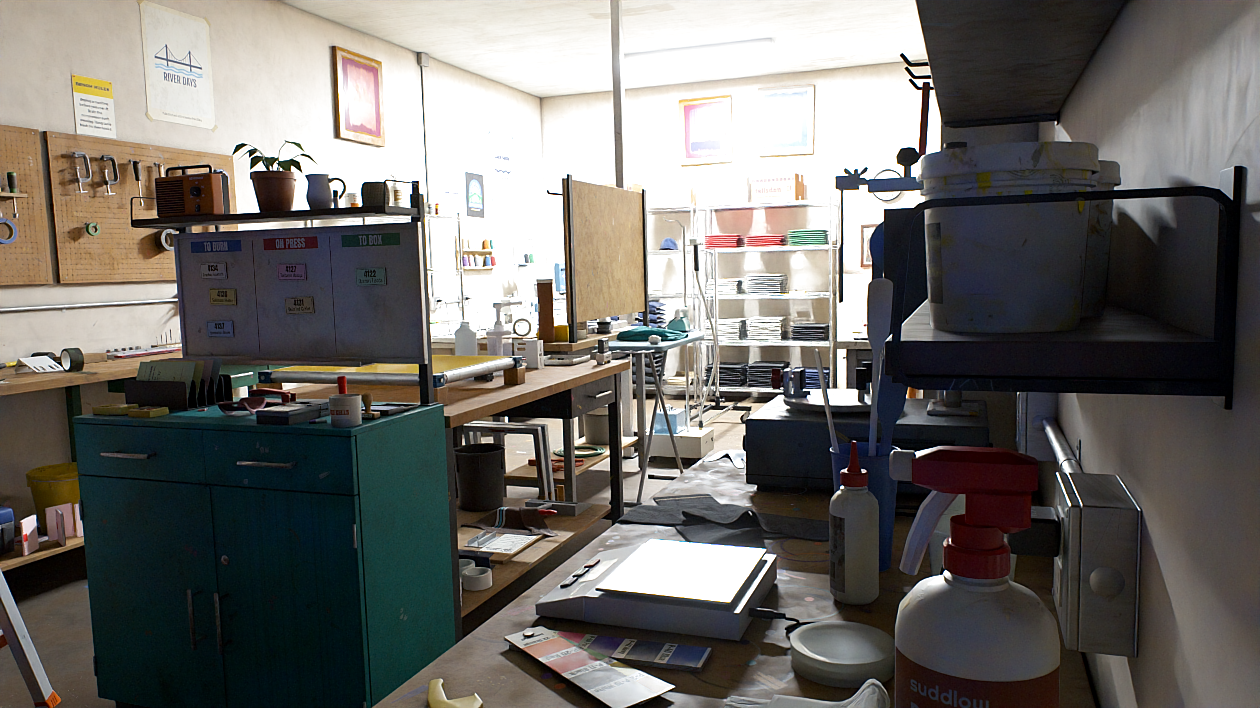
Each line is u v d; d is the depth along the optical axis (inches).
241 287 108.85
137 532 98.58
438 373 111.61
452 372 114.24
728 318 331.76
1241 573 15.15
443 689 31.95
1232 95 15.99
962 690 18.36
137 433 97.03
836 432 57.16
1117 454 27.89
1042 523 25.88
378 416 93.18
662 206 329.13
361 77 250.37
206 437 93.69
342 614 89.91
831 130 319.89
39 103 165.49
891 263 69.53
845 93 316.92
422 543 98.86
